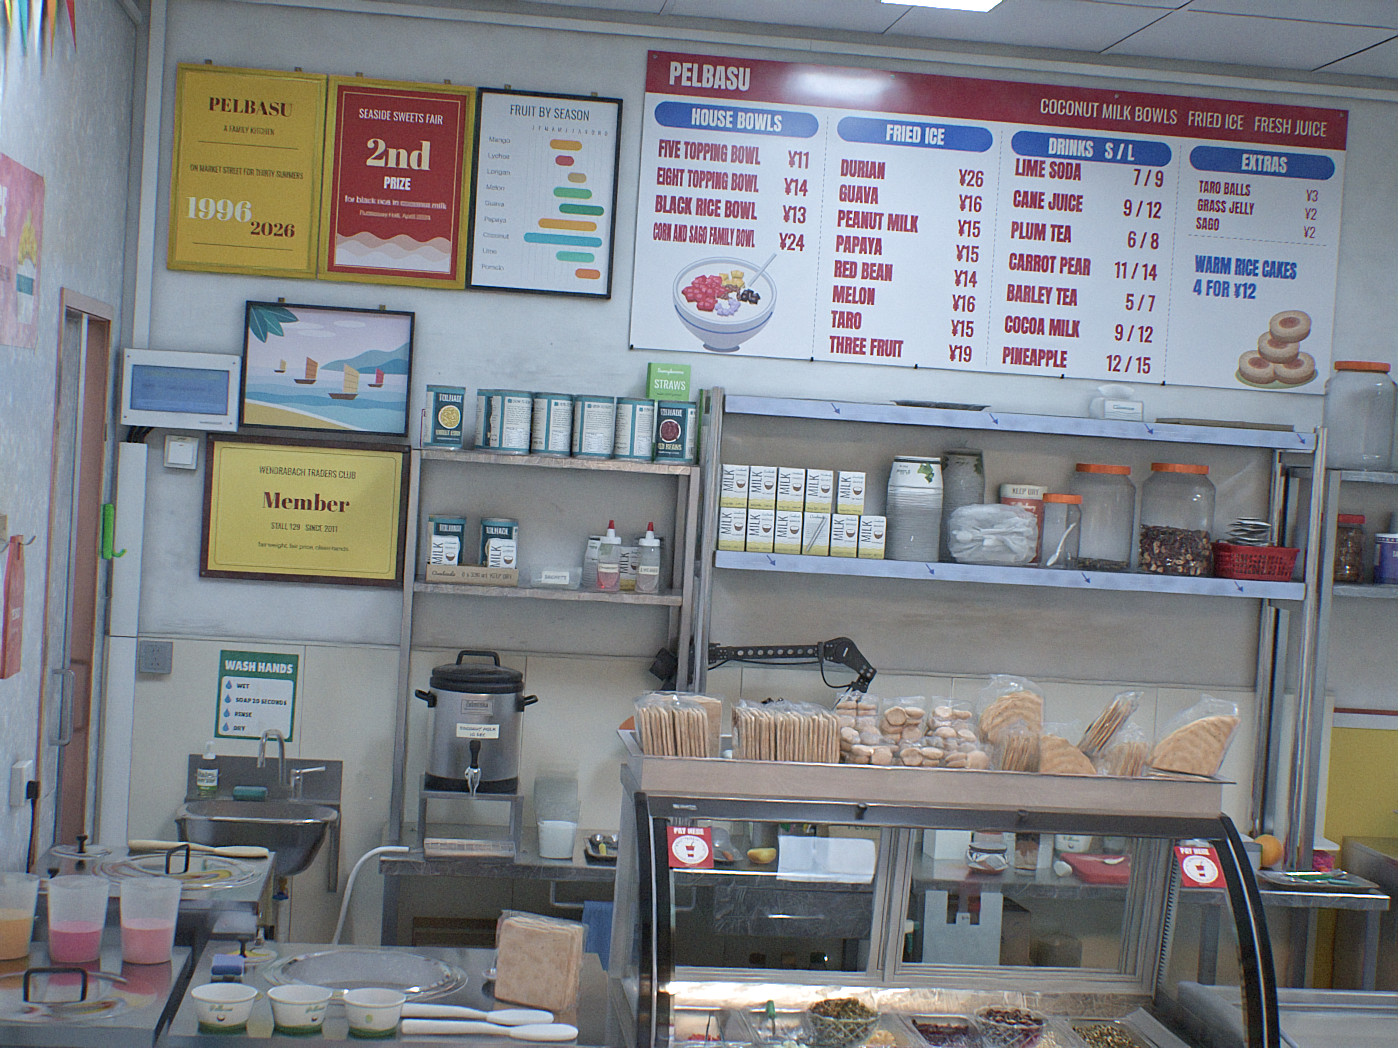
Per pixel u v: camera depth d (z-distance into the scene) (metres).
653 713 4.138
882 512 5.934
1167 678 6.057
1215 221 6.007
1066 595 6.010
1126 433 5.680
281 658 5.739
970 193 5.917
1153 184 5.980
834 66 5.854
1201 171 5.996
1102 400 5.865
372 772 5.784
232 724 5.730
